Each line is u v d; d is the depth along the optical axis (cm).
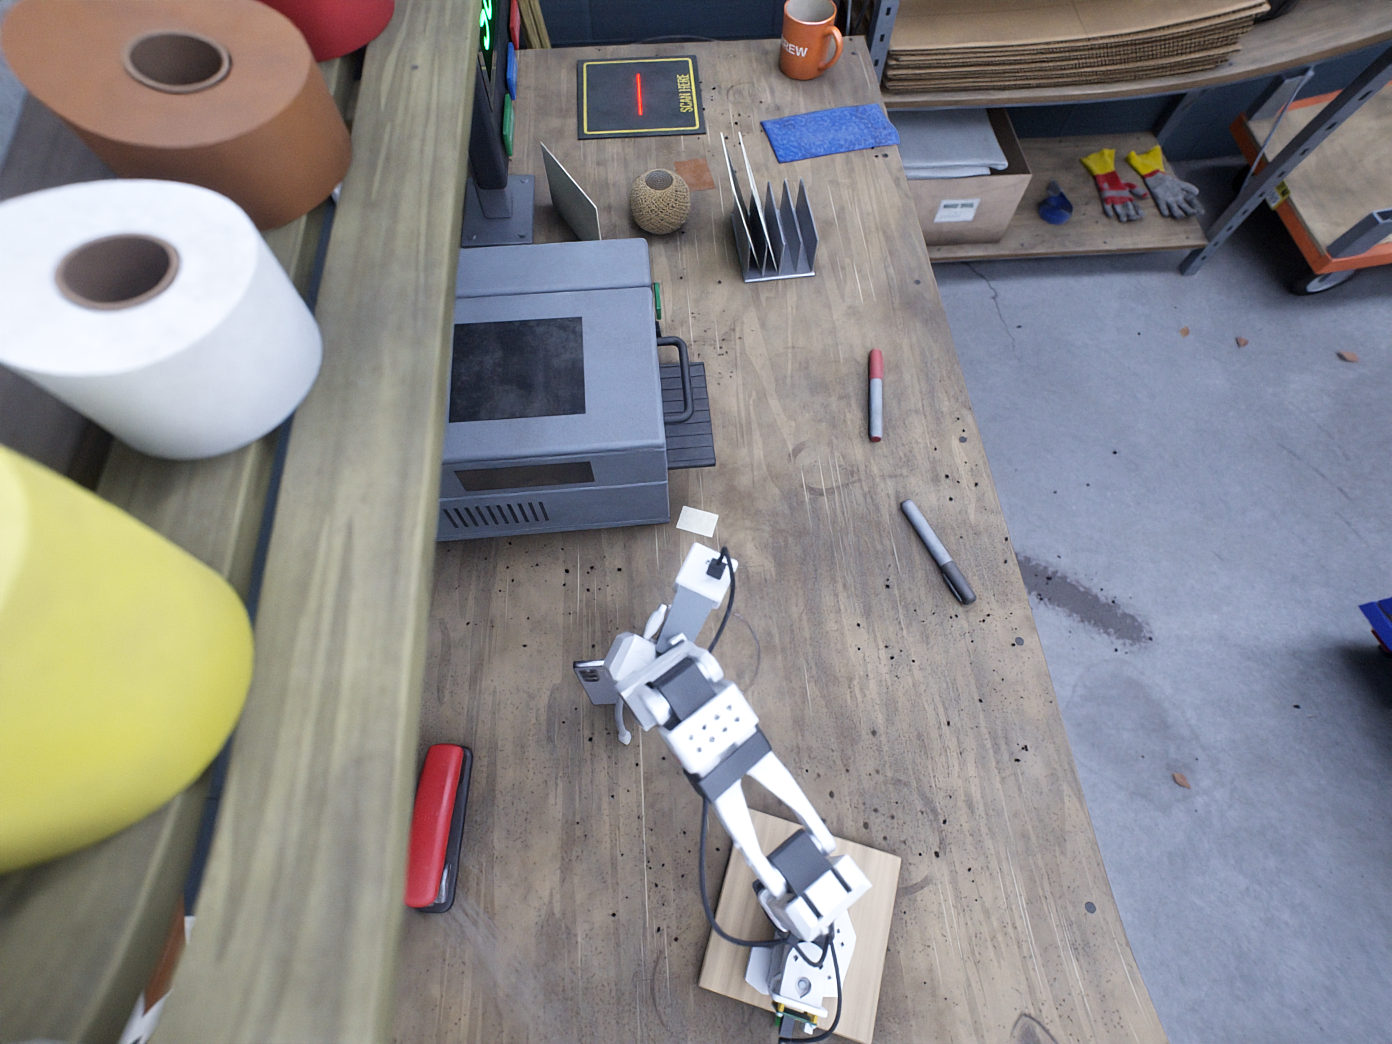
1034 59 153.4
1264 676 161.7
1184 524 177.9
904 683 78.4
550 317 76.5
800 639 80.4
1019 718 76.9
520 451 69.4
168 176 35.2
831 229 107.6
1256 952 139.8
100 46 36.4
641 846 71.3
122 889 25.2
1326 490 182.2
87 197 31.0
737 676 78.5
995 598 82.7
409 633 29.2
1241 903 142.8
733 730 46.0
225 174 35.5
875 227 107.8
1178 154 231.8
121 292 31.4
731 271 104.0
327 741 27.3
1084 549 174.8
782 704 77.3
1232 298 209.4
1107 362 199.2
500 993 65.8
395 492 31.9
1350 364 198.8
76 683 20.7
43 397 33.9
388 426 33.4
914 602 82.4
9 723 19.7
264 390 31.7
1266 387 195.8
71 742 21.4
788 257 104.6
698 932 68.1
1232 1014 136.0
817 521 86.8
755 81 122.4
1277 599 169.6
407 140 41.9
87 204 30.8
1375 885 145.7
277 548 30.7
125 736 22.9
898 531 86.3
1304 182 199.9
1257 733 156.4
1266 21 165.7
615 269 79.4
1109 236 203.4
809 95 120.9
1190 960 138.6
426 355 35.2
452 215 39.4
